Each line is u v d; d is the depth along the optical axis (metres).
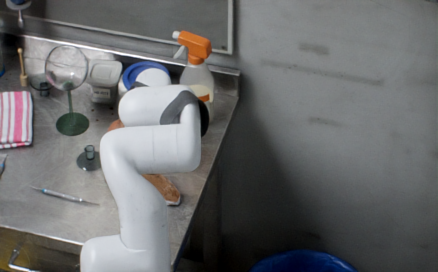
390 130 2.905
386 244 3.178
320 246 3.252
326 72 2.837
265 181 3.139
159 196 2.146
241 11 2.782
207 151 2.806
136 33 2.892
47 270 2.729
